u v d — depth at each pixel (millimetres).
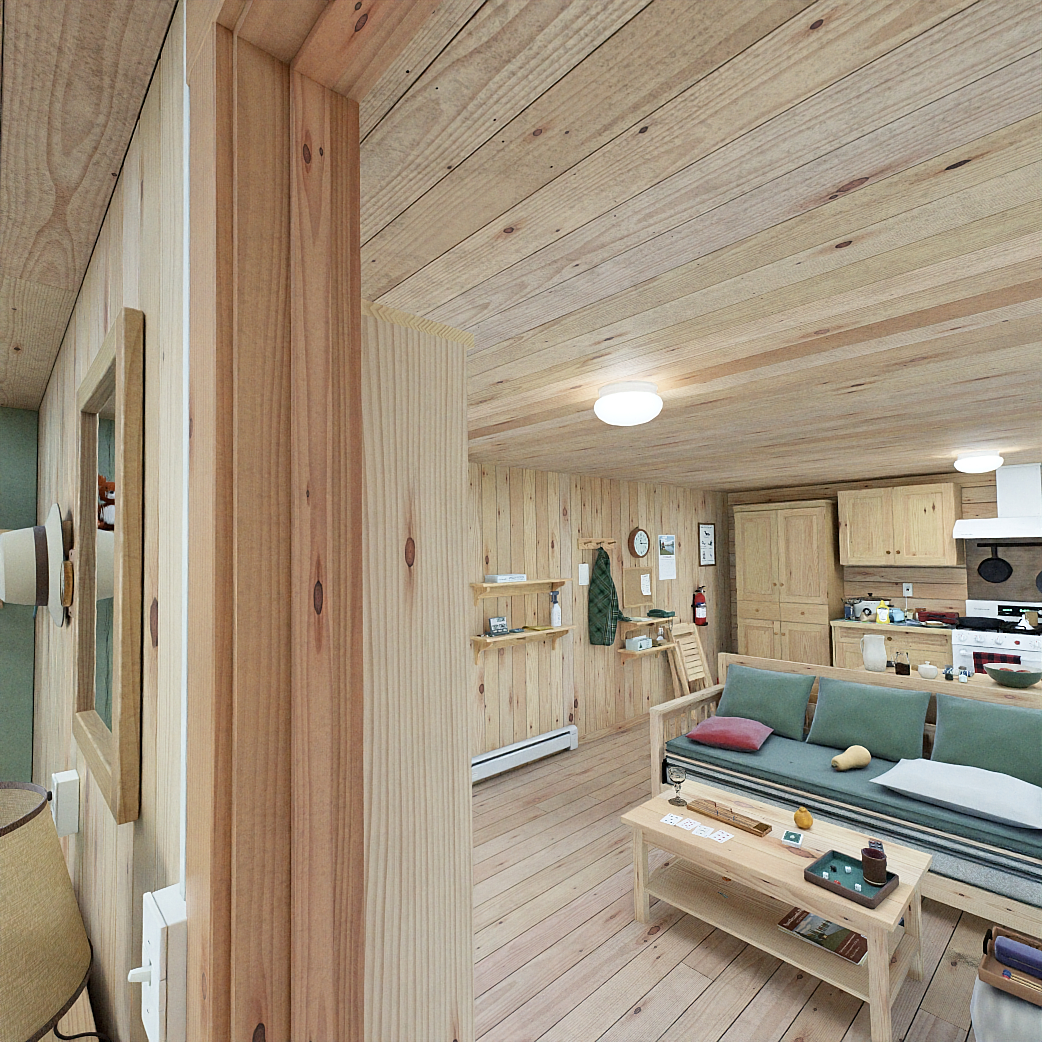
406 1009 734
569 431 2957
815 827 2327
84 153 872
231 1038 458
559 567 4504
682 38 691
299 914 479
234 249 481
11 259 1177
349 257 544
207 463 479
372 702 717
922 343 1750
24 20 657
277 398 493
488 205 1015
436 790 777
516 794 3687
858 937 2068
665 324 1566
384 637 732
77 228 1069
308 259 505
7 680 2288
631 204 1019
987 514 4762
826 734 3201
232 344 481
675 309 1469
